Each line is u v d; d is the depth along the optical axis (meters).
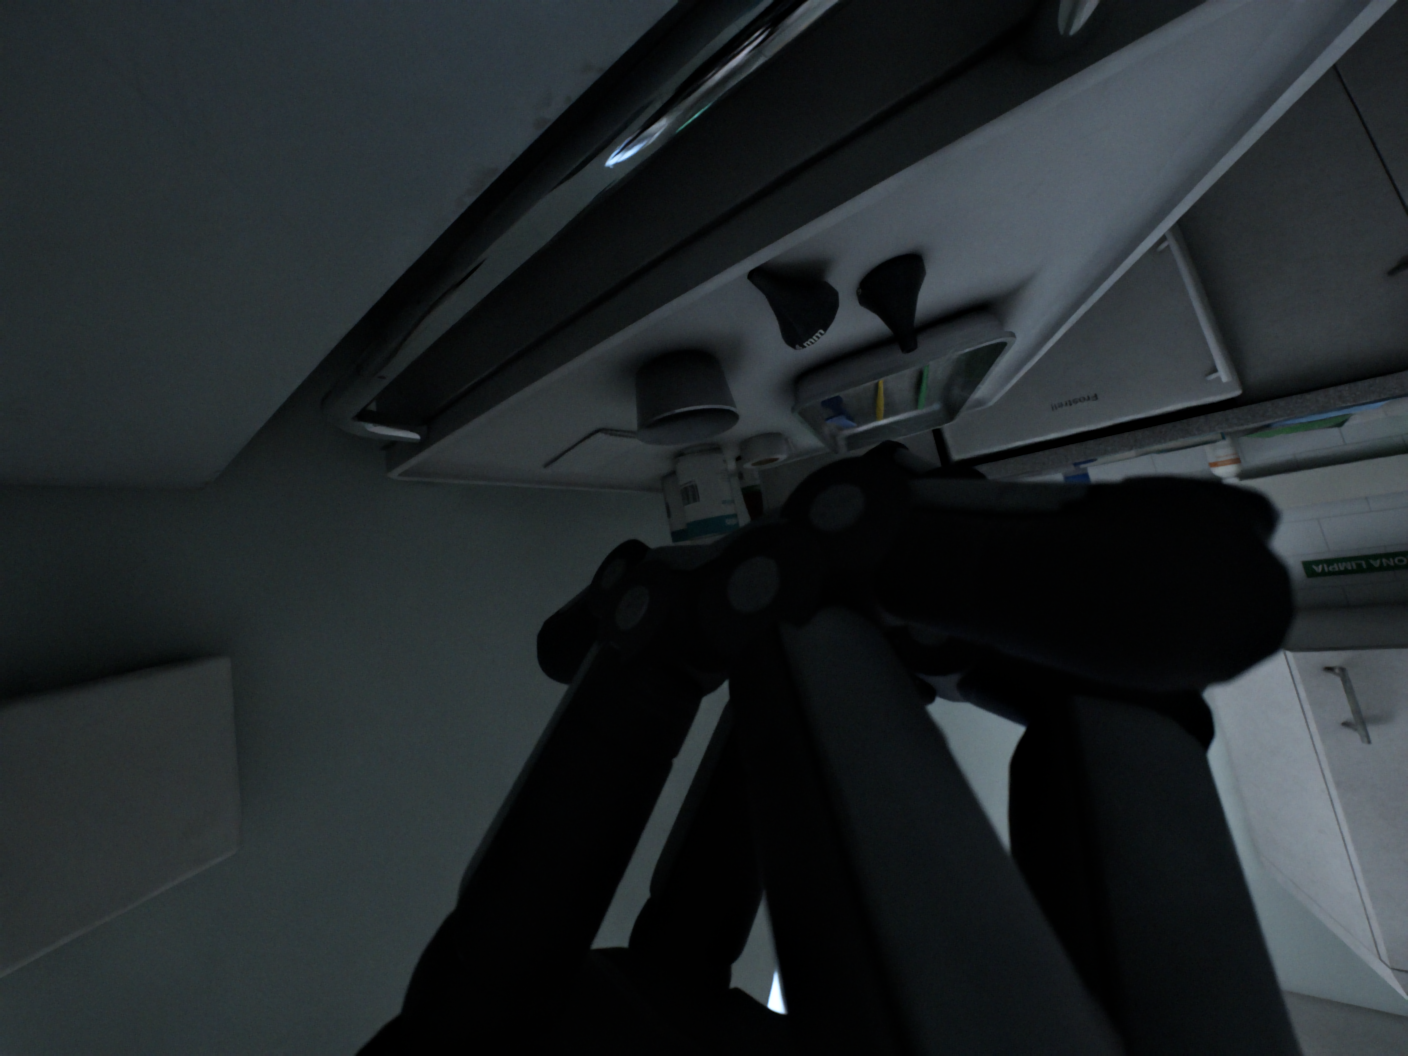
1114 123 0.103
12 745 0.129
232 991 0.181
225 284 0.088
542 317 0.168
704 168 0.126
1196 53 0.087
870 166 0.100
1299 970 0.984
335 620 0.254
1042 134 0.103
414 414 0.230
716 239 0.124
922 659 0.059
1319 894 0.861
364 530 0.281
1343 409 0.674
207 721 0.170
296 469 0.252
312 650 0.240
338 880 0.225
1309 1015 0.939
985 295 0.188
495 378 0.186
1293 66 0.087
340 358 0.290
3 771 0.126
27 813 0.128
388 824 0.253
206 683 0.172
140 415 0.130
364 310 0.107
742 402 0.280
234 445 0.167
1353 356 0.638
